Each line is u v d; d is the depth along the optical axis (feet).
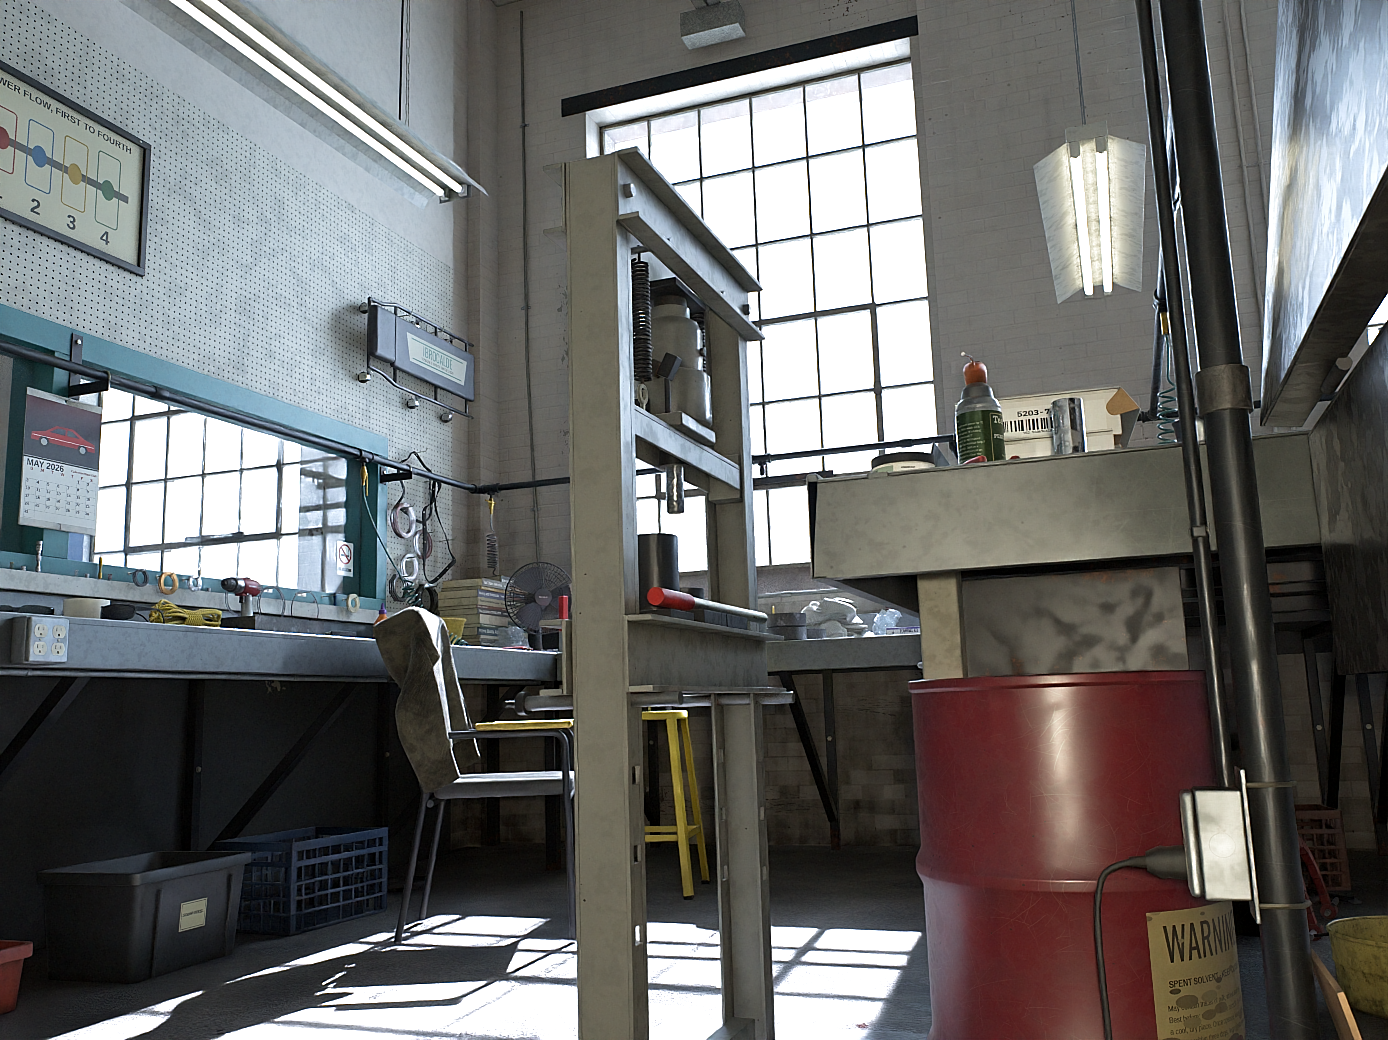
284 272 15.699
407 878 10.951
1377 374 2.691
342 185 17.106
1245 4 17.313
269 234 15.479
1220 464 3.732
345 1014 8.454
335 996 9.016
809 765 17.966
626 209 5.336
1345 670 3.424
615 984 4.729
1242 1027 4.257
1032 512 4.085
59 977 9.894
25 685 11.459
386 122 13.635
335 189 16.937
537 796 19.530
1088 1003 4.039
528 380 20.716
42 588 11.569
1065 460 4.071
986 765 4.322
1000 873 4.220
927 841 4.617
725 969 6.406
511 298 21.175
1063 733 4.197
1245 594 3.641
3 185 11.695
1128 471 3.991
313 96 12.832
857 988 8.733
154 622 10.390
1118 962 4.045
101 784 12.197
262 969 10.093
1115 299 17.036
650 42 20.921
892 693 17.675
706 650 5.796
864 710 17.788
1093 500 4.018
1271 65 17.053
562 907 12.818
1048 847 4.158
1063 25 17.919
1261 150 16.878
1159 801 4.161
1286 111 3.475
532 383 20.752
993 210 17.883
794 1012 8.106
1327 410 3.335
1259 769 3.558
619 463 5.068
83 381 24.977
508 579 18.924
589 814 4.879
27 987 9.685
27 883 11.289
